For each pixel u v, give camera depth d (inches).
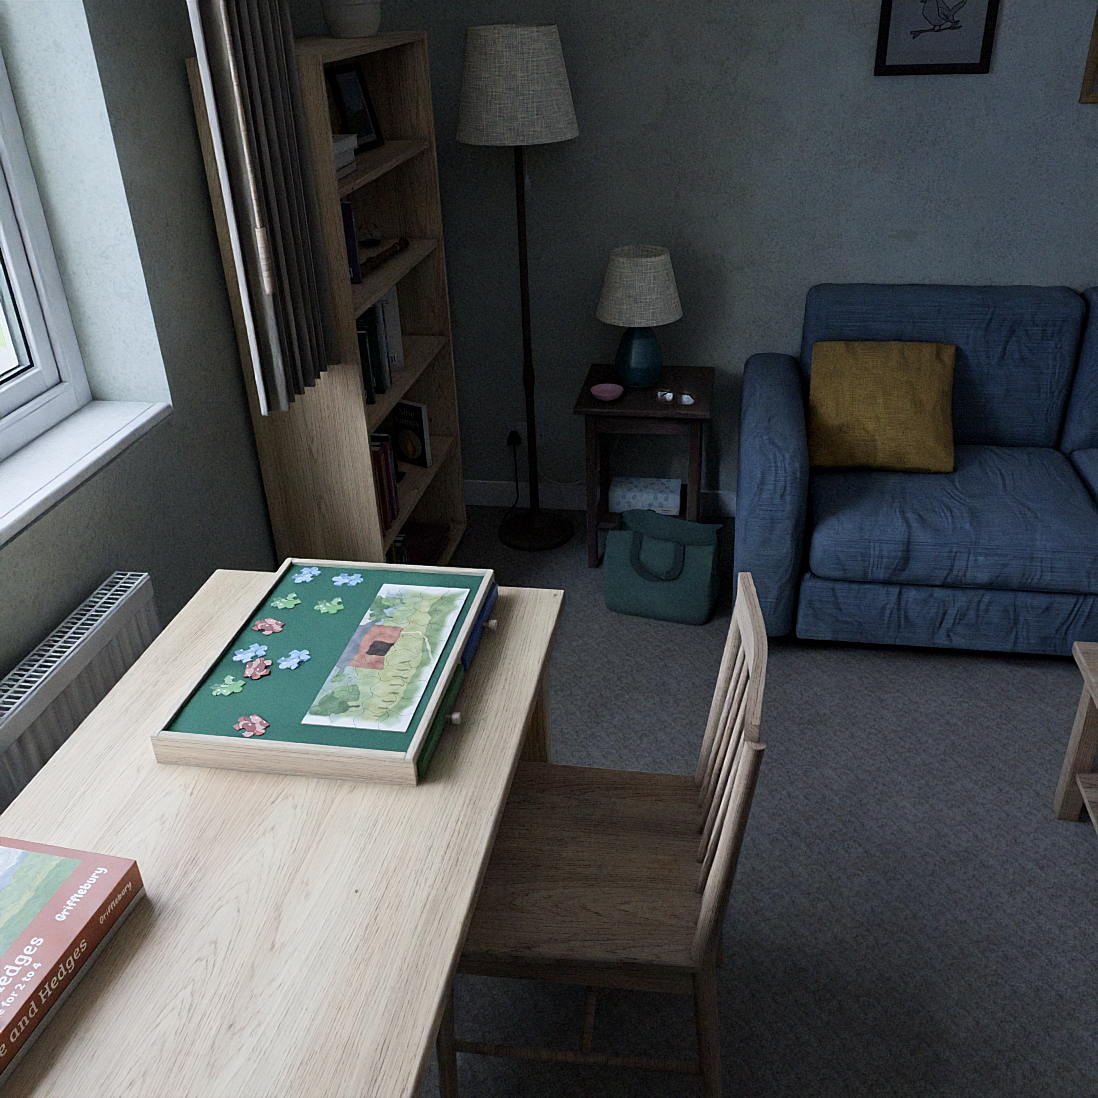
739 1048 73.82
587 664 114.81
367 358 103.89
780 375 122.24
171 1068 41.87
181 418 88.57
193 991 45.01
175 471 88.07
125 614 74.79
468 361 139.81
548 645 67.04
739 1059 73.08
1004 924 82.35
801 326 129.97
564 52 119.46
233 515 98.83
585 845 66.92
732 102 118.99
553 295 133.45
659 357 125.49
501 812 54.69
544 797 70.90
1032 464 115.97
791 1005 76.69
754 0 113.71
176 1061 42.13
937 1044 73.55
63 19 73.36
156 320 83.95
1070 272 121.60
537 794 71.18
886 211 121.81
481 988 78.90
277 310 82.57
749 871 88.05
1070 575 101.91
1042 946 80.42
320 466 101.21
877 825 92.15
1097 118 113.57
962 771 97.80
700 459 136.26
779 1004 76.79
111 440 80.18
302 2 107.85
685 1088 71.35
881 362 116.61
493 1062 73.54
